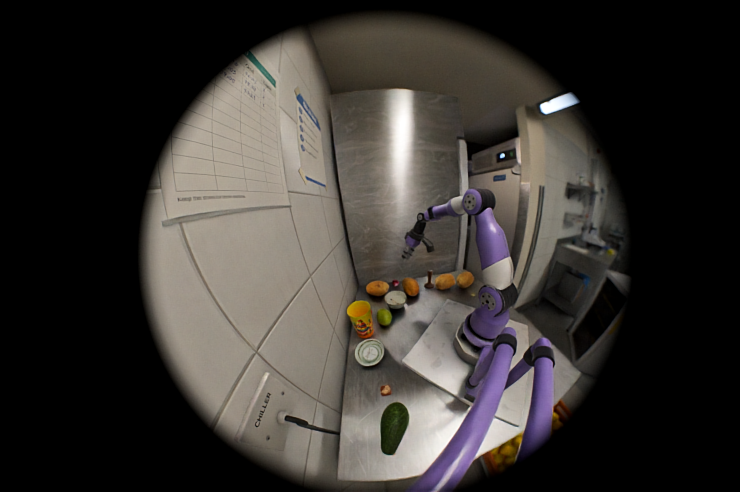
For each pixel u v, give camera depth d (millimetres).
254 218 144
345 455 124
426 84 499
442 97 438
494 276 233
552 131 509
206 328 62
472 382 163
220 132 68
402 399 243
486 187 1249
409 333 440
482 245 252
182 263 51
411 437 158
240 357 87
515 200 927
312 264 313
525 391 164
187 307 50
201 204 68
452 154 561
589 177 668
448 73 390
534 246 900
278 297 178
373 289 633
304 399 152
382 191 606
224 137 75
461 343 313
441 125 501
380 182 589
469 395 165
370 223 656
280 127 175
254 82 79
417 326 464
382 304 602
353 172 559
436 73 403
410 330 451
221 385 53
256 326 123
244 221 127
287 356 159
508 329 113
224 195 93
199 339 52
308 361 206
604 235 1082
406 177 591
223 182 89
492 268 235
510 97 437
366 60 324
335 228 543
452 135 522
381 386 270
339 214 629
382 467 104
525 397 159
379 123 483
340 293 496
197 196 62
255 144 126
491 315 243
